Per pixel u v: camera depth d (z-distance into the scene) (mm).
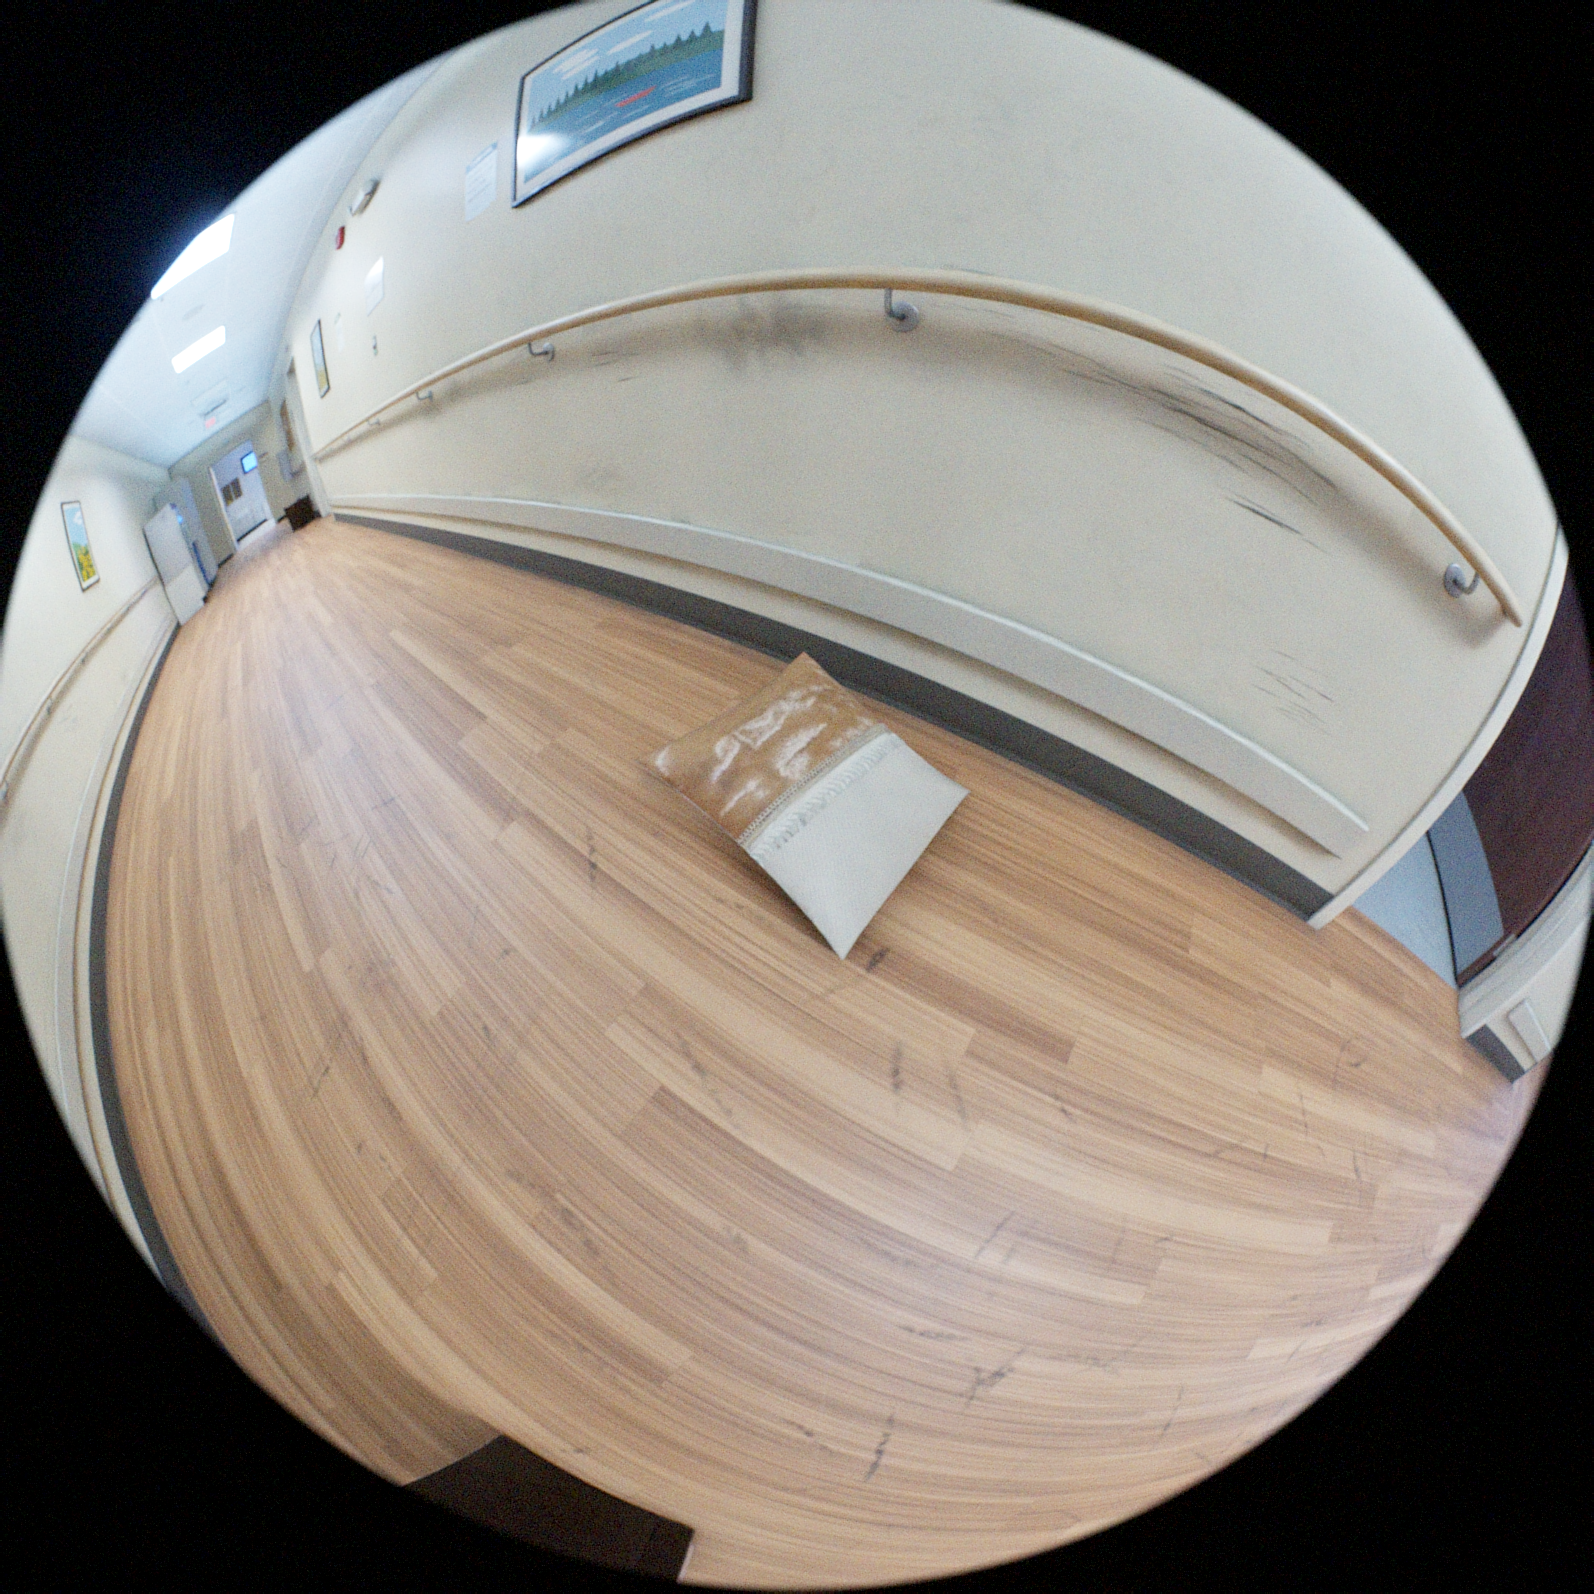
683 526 1060
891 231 422
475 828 854
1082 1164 487
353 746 1005
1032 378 508
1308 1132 400
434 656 1258
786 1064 614
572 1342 308
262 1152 337
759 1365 318
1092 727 835
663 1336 340
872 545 866
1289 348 224
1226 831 752
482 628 1345
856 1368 313
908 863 777
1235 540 473
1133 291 322
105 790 645
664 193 461
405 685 1168
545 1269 383
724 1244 443
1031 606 765
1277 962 645
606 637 1273
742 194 436
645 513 1120
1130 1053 589
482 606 1446
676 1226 456
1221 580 525
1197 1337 210
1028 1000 665
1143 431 466
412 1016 601
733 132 317
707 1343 339
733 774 735
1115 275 318
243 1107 376
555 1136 520
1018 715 923
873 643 1020
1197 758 704
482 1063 574
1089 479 566
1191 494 479
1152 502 527
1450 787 313
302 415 2607
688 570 1177
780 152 344
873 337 581
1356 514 299
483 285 757
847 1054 624
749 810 719
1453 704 271
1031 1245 418
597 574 1391
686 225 517
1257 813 686
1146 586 616
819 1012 664
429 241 633
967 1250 427
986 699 945
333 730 1050
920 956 720
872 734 838
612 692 1116
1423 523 201
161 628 1802
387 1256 317
